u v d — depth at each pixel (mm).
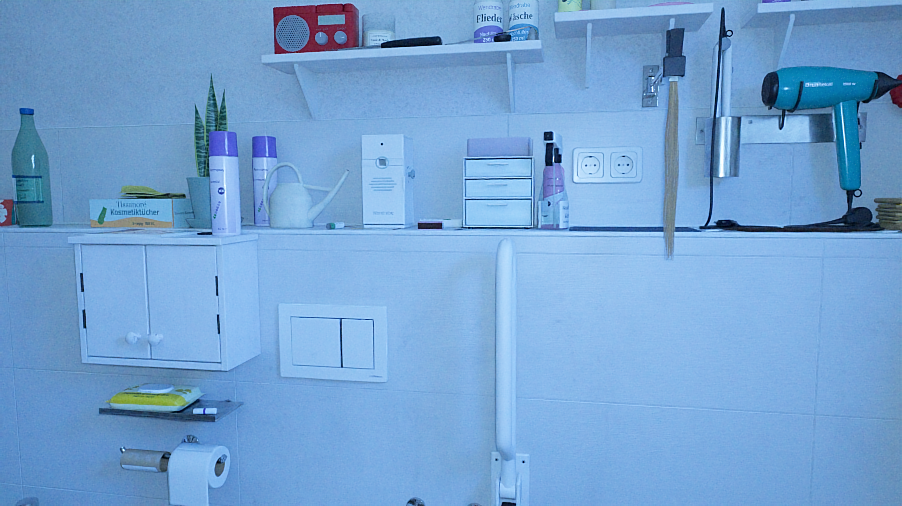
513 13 1322
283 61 1369
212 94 1456
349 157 1494
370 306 1311
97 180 1637
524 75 1404
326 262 1334
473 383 1295
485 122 1422
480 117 1423
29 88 1662
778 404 1180
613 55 1362
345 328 1324
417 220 1476
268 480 1413
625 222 1382
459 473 1320
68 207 1662
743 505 1211
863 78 1178
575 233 1224
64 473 1523
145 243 1245
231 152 1278
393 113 1472
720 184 1335
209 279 1238
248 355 1330
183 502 1329
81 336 1310
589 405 1252
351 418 1358
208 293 1241
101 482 1504
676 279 1195
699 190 1345
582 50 1374
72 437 1508
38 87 1656
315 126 1503
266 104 1533
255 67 1530
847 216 1220
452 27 1425
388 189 1359
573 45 1377
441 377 1308
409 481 1345
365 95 1481
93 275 1290
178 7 1555
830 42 1277
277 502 1414
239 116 1550
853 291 1136
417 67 1439
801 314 1157
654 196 1364
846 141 1207
